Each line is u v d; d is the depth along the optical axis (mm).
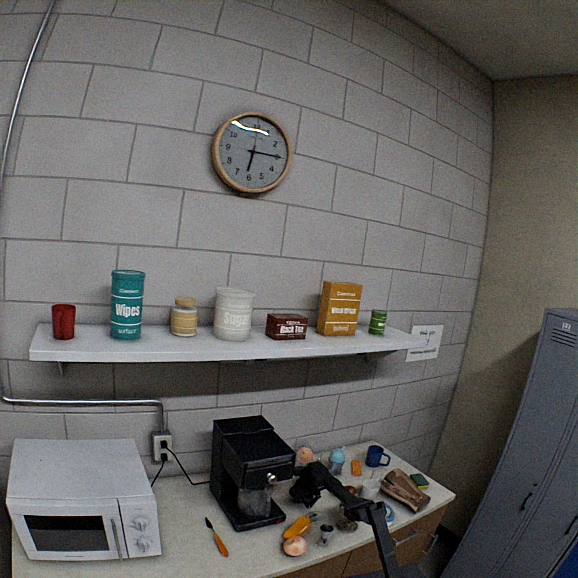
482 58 1736
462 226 2020
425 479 1556
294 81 1343
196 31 1105
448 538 2156
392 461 1768
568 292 1664
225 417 1502
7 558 823
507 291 2025
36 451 957
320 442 1798
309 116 1410
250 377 1523
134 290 1047
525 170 1879
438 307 2037
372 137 1582
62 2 817
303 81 1361
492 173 2093
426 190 1814
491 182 2105
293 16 1265
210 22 1118
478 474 2066
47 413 1125
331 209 1551
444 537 2188
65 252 1077
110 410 1252
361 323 1760
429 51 1662
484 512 1547
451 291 2073
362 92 1508
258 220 1402
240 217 1364
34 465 887
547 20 1088
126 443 1167
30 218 991
